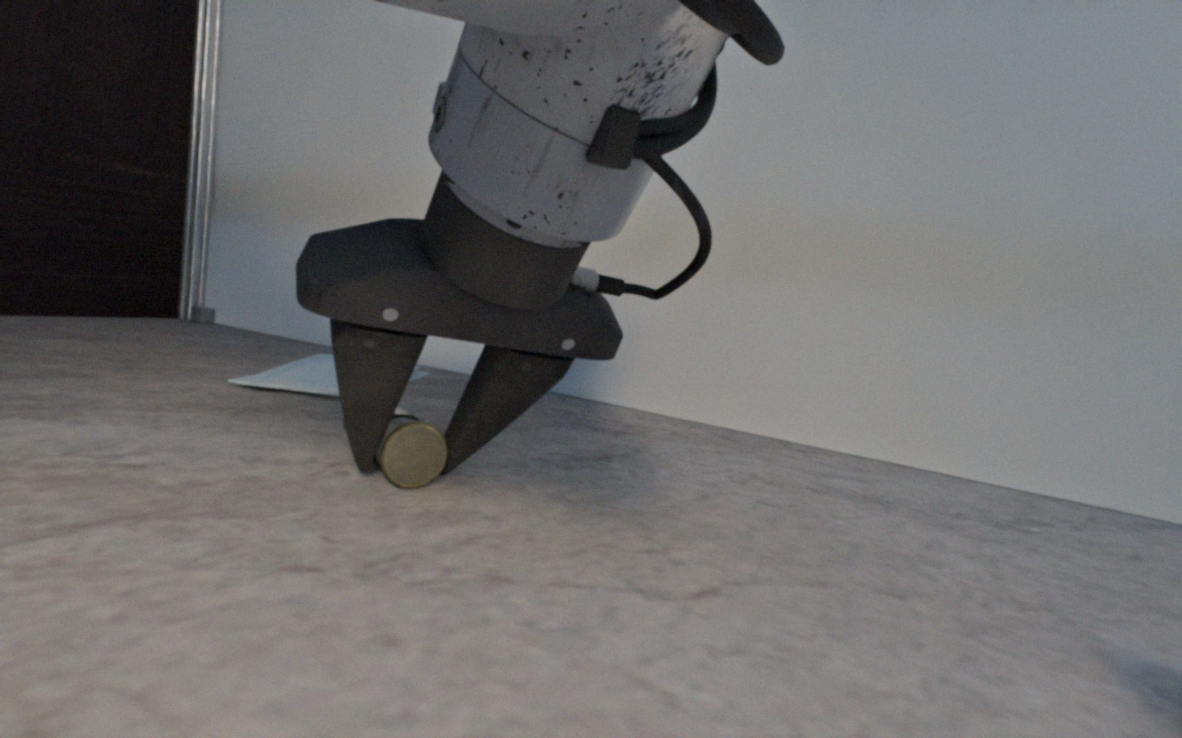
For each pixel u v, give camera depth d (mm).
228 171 875
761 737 189
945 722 209
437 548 282
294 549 265
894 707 213
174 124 1183
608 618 242
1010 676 243
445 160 242
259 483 332
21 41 981
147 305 1183
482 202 239
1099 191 517
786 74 601
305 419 464
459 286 274
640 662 217
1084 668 258
